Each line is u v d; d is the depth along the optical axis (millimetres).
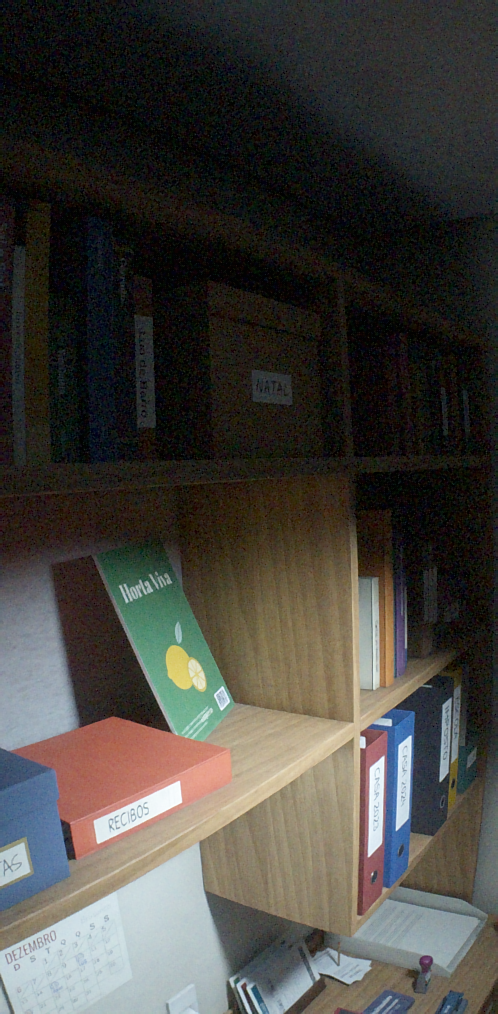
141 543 955
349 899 923
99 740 764
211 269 820
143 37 707
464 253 1459
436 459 1163
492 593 1448
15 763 532
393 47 744
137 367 638
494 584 1476
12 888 473
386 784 1030
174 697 847
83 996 831
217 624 1032
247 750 830
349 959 1334
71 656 881
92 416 580
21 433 523
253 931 1217
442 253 1490
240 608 1006
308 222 1420
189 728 845
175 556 1055
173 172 1062
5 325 506
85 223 572
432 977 1240
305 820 962
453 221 1466
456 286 1479
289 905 989
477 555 1457
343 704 916
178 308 710
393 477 1562
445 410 1294
